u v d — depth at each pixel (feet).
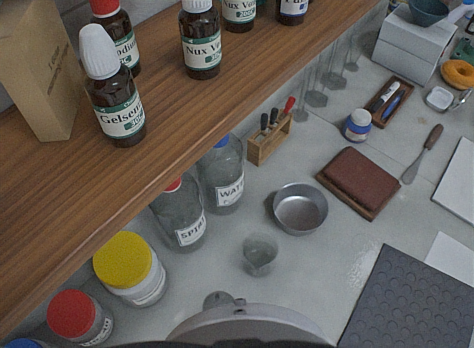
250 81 0.981
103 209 0.747
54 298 1.405
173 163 0.819
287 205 2.004
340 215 1.964
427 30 2.382
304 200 2.021
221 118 0.899
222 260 1.820
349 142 2.275
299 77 2.522
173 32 1.134
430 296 1.652
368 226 1.918
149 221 1.941
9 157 0.835
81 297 1.412
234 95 0.948
